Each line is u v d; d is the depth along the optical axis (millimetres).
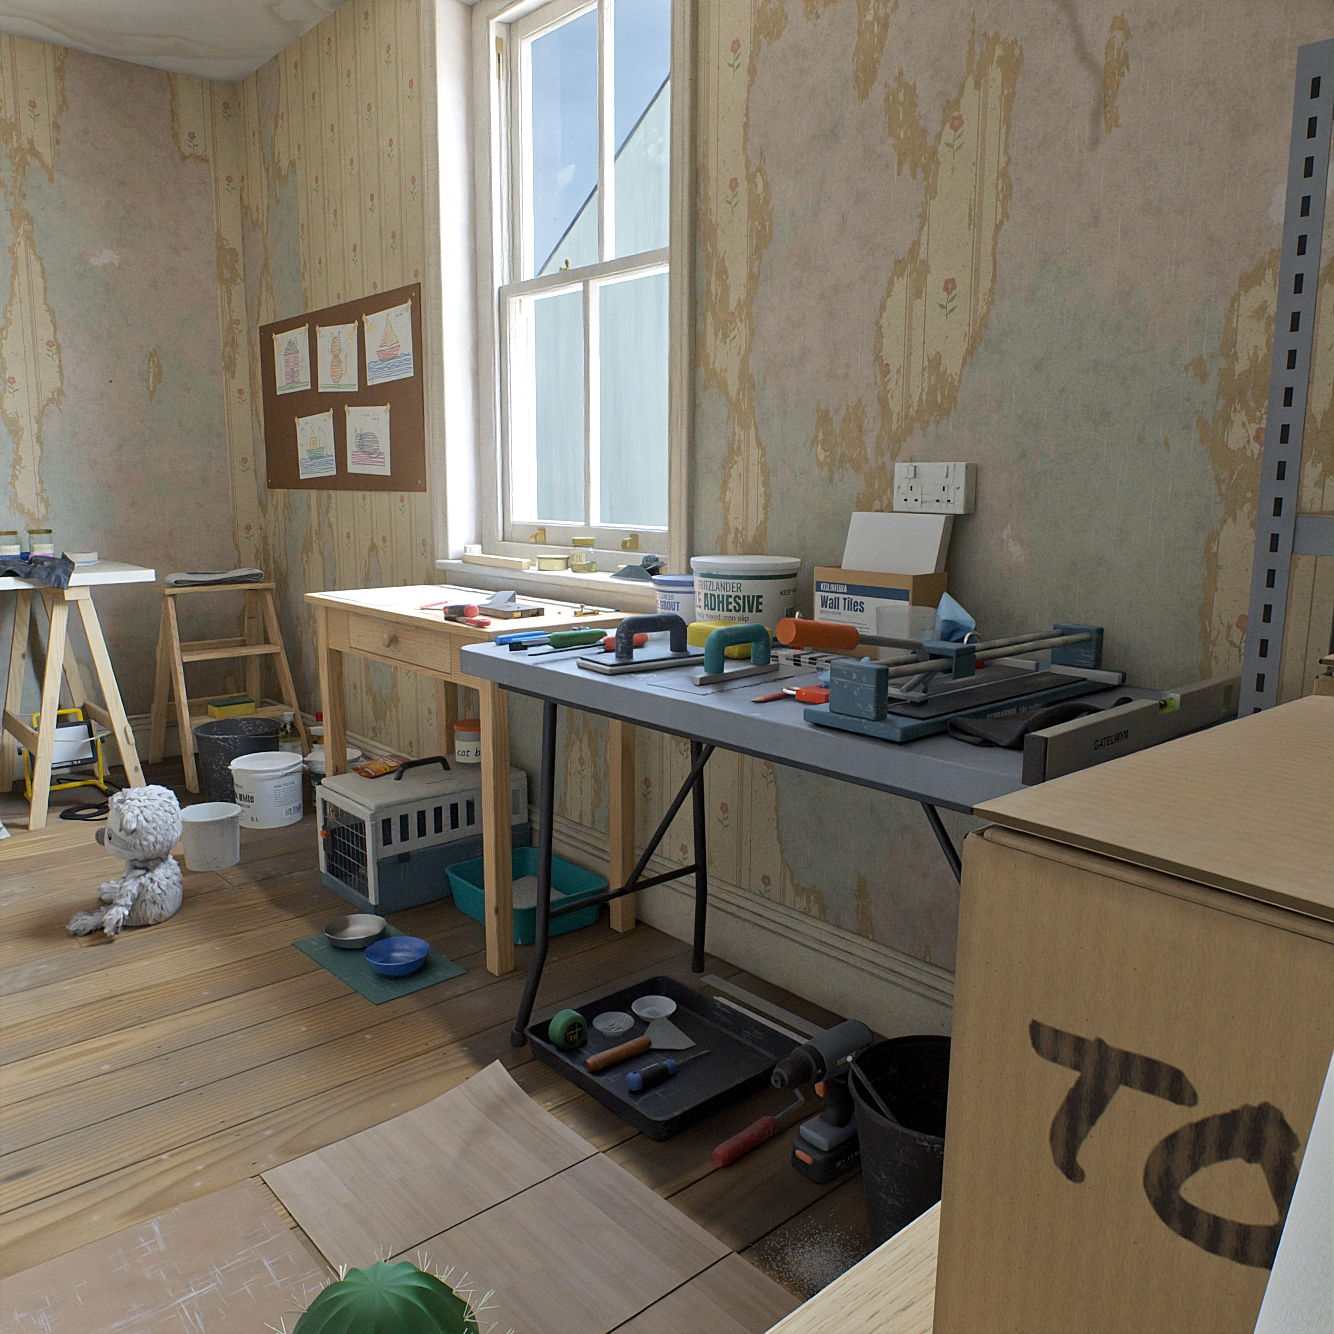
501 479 3133
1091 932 329
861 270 1956
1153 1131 320
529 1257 1487
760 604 1968
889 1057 1613
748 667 1687
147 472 3974
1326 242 1393
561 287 2846
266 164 3846
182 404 4024
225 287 4070
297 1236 1527
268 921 2624
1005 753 1219
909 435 1918
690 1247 1510
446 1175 1664
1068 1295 350
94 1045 2037
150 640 4061
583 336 2801
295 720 3977
